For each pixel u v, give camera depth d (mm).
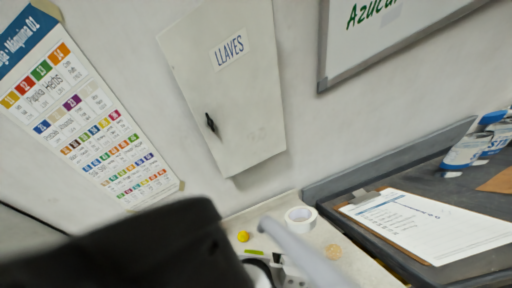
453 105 459
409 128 490
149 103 347
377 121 457
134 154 415
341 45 323
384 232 373
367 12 296
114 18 261
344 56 336
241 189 556
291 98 383
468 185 379
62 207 496
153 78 320
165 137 400
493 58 389
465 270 264
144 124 373
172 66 263
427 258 296
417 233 339
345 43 321
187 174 482
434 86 414
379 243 363
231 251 50
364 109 428
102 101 330
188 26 235
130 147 401
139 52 292
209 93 296
